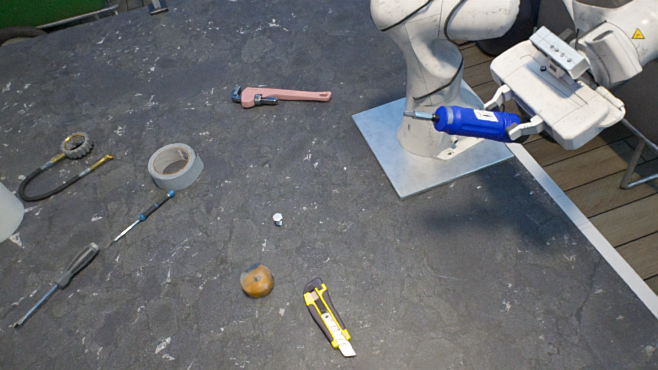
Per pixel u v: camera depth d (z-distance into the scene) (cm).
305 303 89.9
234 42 143.6
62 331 91.4
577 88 66.7
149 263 98.8
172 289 94.5
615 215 191.9
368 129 114.0
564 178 205.3
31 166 119.6
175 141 120.1
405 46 87.5
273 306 90.2
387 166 106.4
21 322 91.9
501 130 70.9
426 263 92.5
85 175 115.9
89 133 125.0
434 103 96.1
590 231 93.6
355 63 131.9
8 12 255.7
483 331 83.4
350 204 102.8
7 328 93.0
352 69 130.5
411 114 68.1
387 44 135.7
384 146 110.2
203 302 92.1
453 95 95.8
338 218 100.9
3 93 139.1
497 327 83.6
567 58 63.2
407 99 101.1
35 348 89.9
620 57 61.2
